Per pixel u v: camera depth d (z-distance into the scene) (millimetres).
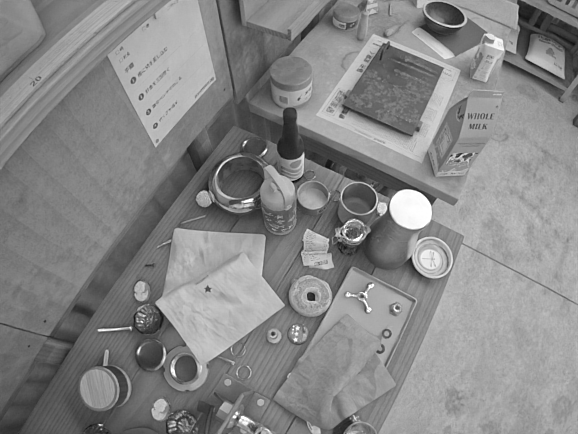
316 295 750
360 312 751
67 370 693
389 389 666
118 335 731
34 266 534
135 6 248
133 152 655
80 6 254
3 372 535
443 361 1432
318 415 626
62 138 488
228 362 712
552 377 1366
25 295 535
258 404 666
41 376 763
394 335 728
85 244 638
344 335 709
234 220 849
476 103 677
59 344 711
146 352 709
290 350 722
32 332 585
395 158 897
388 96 958
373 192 795
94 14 242
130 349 719
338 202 867
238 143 943
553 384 1352
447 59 1060
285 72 898
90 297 862
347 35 1101
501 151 1894
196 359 697
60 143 488
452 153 781
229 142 945
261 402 667
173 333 736
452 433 1296
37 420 639
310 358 693
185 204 868
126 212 717
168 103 680
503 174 1829
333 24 1118
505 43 1110
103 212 650
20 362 572
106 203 647
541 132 1961
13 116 203
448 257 786
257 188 885
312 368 677
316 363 684
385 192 1501
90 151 553
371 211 768
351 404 652
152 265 792
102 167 596
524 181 1810
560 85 1995
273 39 932
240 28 772
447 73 1032
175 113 716
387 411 665
